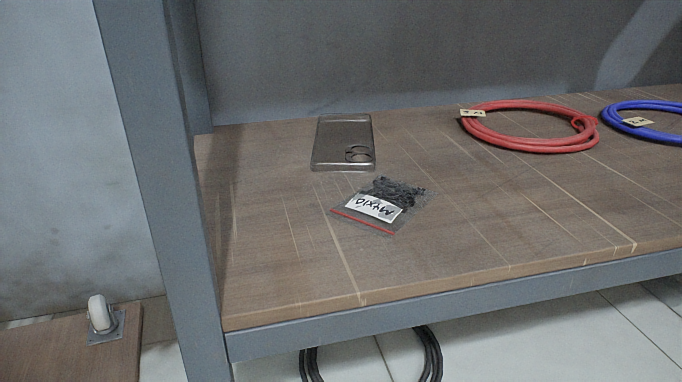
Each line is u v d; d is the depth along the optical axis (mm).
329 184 505
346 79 696
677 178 515
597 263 408
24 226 681
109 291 770
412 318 379
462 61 729
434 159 559
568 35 754
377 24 667
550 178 516
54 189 665
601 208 460
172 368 666
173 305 308
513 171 531
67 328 709
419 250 400
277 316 343
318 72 680
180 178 266
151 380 649
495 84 764
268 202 472
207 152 579
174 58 243
